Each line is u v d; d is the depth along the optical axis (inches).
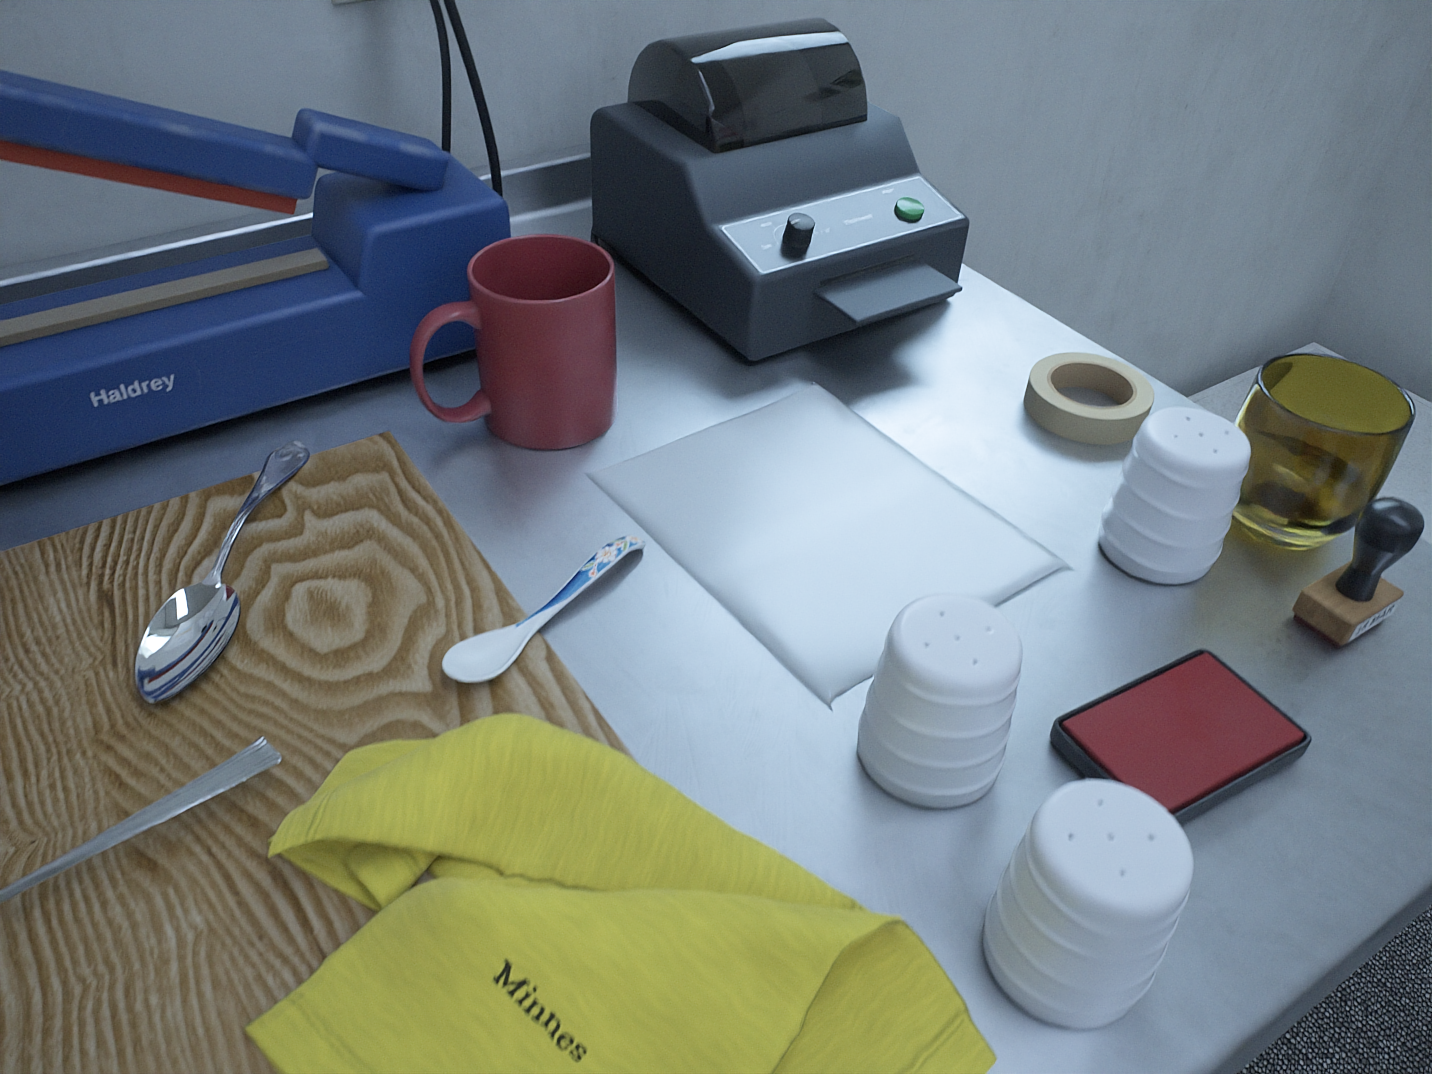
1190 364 67.51
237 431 26.20
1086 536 24.44
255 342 25.12
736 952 15.37
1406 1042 51.16
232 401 25.61
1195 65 51.64
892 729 18.31
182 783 18.66
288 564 22.73
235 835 17.95
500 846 17.58
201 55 28.77
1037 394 27.34
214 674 20.47
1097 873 14.68
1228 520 22.76
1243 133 56.89
